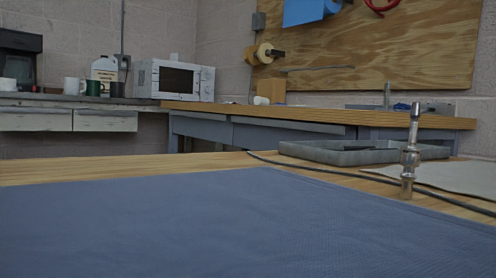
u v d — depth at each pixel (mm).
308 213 208
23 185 232
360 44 1520
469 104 1204
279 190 262
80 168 323
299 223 188
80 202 202
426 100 1323
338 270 135
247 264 135
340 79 1608
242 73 2280
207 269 129
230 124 1371
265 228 177
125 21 2445
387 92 1030
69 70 2268
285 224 185
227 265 133
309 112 983
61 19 2205
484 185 355
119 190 235
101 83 2034
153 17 2562
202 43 2709
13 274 118
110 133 2472
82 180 260
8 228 157
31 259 128
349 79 1568
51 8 2166
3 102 1611
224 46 2451
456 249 165
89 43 2321
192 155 448
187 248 147
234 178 296
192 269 128
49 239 147
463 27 1190
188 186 257
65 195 215
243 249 149
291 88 1868
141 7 2500
